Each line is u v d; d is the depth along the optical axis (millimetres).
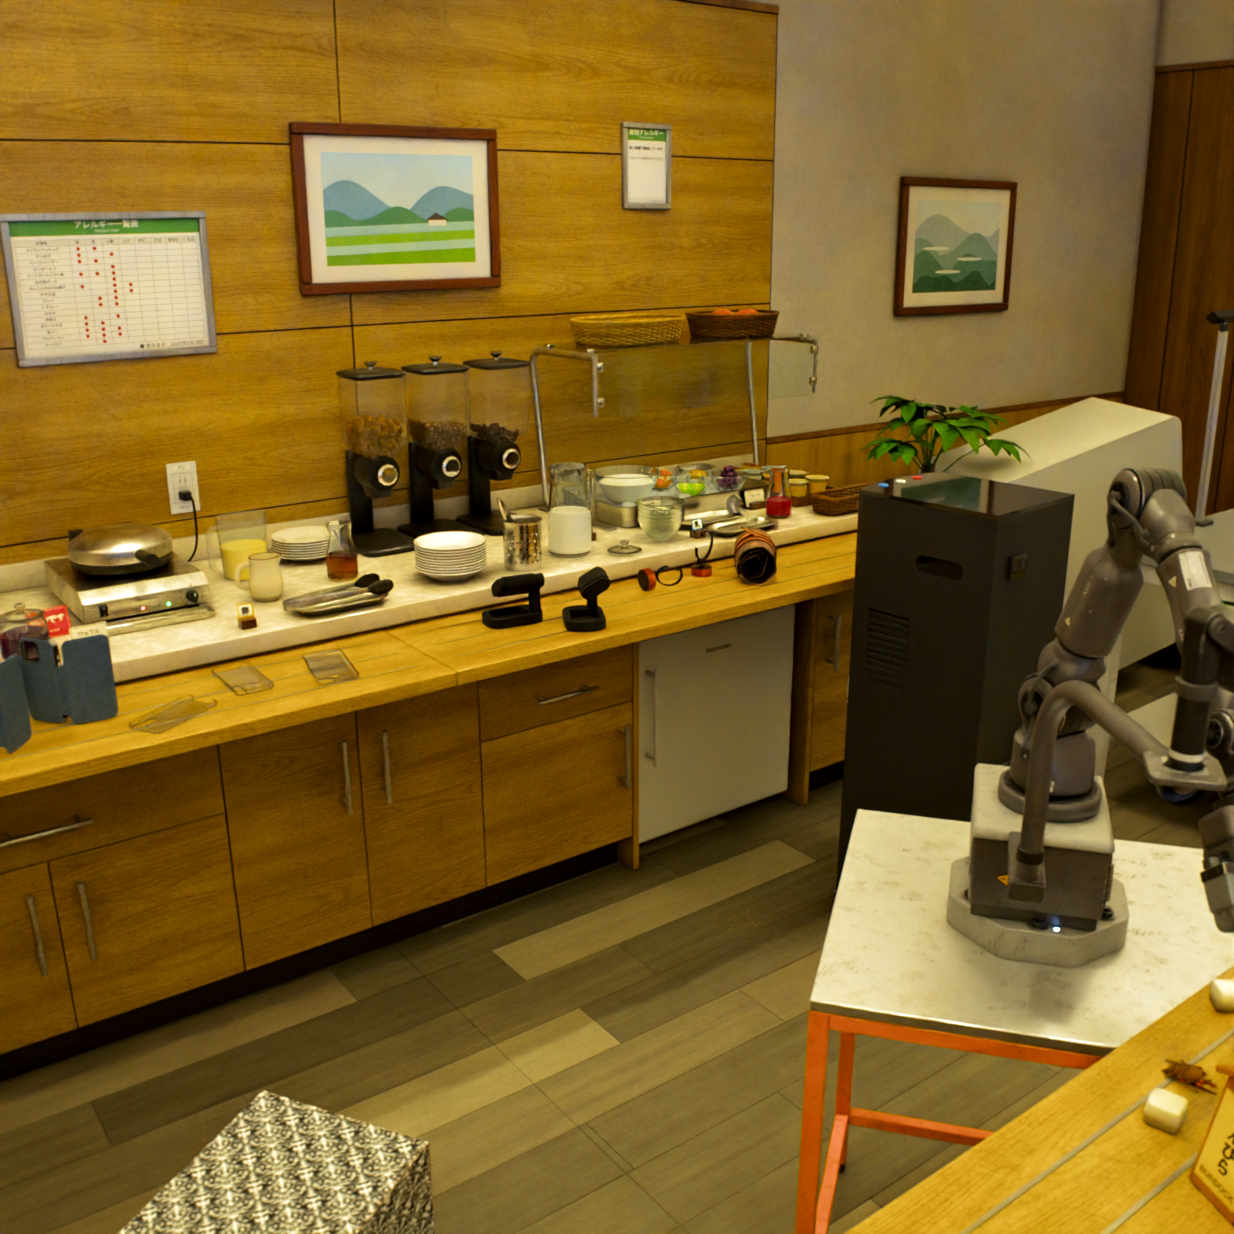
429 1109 2308
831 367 4051
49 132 2514
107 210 2622
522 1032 2541
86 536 2512
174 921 2448
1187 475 4962
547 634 2525
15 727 1962
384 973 2742
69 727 2059
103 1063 2429
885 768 2794
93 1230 2005
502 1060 2448
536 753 2901
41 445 2660
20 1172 2131
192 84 2661
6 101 2451
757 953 2811
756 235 3724
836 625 3374
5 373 2580
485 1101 2330
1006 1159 1147
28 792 2212
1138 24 4604
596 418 3535
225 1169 1799
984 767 1678
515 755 2865
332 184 2894
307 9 2767
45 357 2616
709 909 2998
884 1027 1445
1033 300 4609
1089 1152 1152
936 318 4303
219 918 2507
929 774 2701
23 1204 2057
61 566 2593
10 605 2577
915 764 2725
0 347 2562
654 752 3130
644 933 2897
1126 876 1730
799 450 4055
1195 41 4583
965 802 2641
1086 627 1434
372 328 3059
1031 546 2554
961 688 2590
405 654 2411
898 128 3972
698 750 3279
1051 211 4548
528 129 3180
